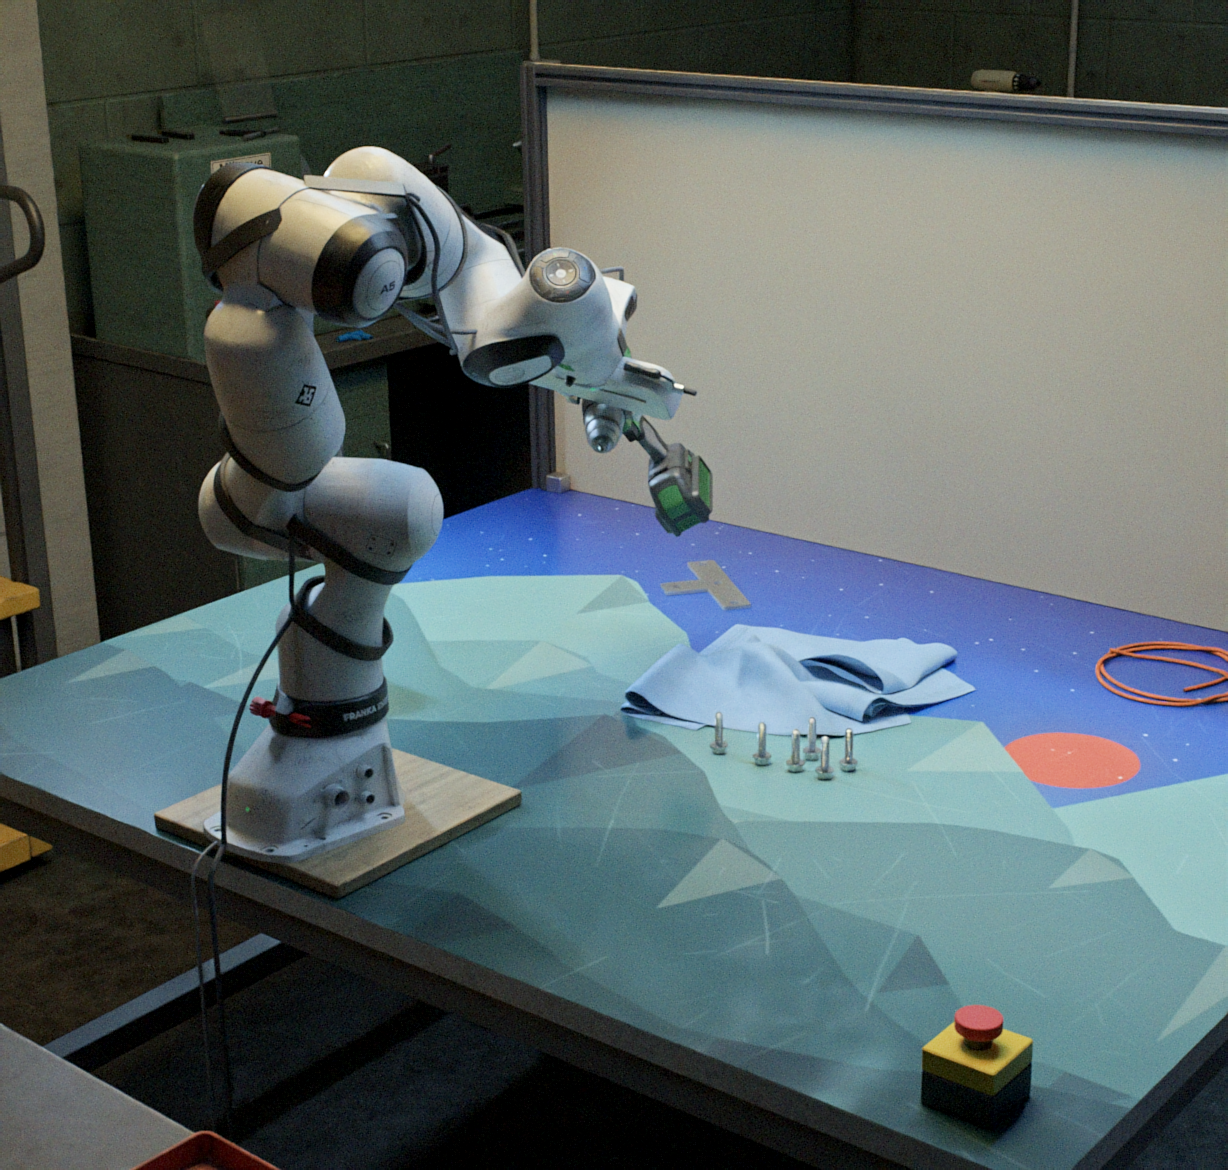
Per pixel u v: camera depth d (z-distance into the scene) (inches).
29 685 107.79
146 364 169.68
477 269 92.88
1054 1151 68.57
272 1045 131.28
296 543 86.70
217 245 79.04
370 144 198.76
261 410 80.10
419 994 83.78
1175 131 105.50
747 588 119.89
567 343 92.88
